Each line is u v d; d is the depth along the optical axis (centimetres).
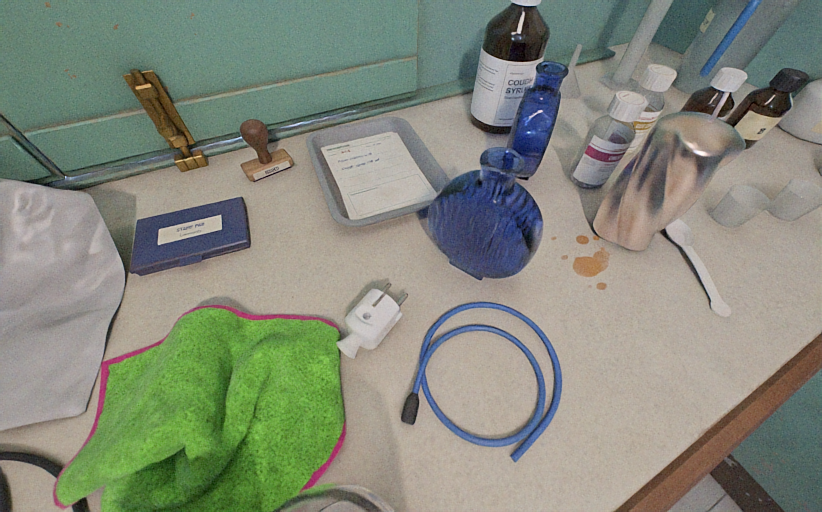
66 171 36.5
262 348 24.7
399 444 23.6
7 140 32.4
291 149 44.4
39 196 27.4
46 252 28.0
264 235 35.1
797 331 30.0
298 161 42.9
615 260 34.4
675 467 23.3
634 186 30.2
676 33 67.8
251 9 34.5
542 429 24.0
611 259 34.5
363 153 43.0
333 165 41.3
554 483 22.5
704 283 32.3
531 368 27.2
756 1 43.1
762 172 44.4
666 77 37.1
